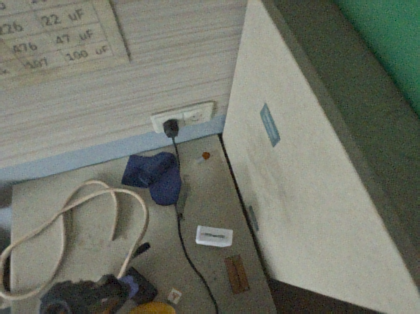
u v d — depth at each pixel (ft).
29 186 2.133
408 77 0.847
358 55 0.962
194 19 1.167
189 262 1.914
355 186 0.703
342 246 0.838
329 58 0.950
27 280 1.835
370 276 0.726
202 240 1.540
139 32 1.146
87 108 1.527
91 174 2.195
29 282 1.830
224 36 1.317
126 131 1.904
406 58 0.836
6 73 1.117
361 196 0.688
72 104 1.454
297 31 1.005
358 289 0.801
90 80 1.327
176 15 1.120
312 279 1.140
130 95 1.537
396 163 0.776
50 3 0.904
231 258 1.846
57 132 1.657
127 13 1.042
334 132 0.741
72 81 1.295
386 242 0.632
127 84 1.441
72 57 1.150
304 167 0.971
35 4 0.890
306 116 0.868
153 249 1.959
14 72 1.125
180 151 2.310
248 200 1.977
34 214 2.037
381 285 0.687
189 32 1.229
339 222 0.823
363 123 0.833
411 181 0.752
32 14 0.919
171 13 1.104
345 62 0.944
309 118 0.853
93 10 0.978
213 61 1.472
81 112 1.545
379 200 0.658
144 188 2.142
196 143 2.347
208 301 1.822
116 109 1.623
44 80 1.221
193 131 2.224
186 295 1.834
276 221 1.446
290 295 4.573
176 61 1.387
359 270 0.773
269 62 1.039
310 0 1.092
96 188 2.145
